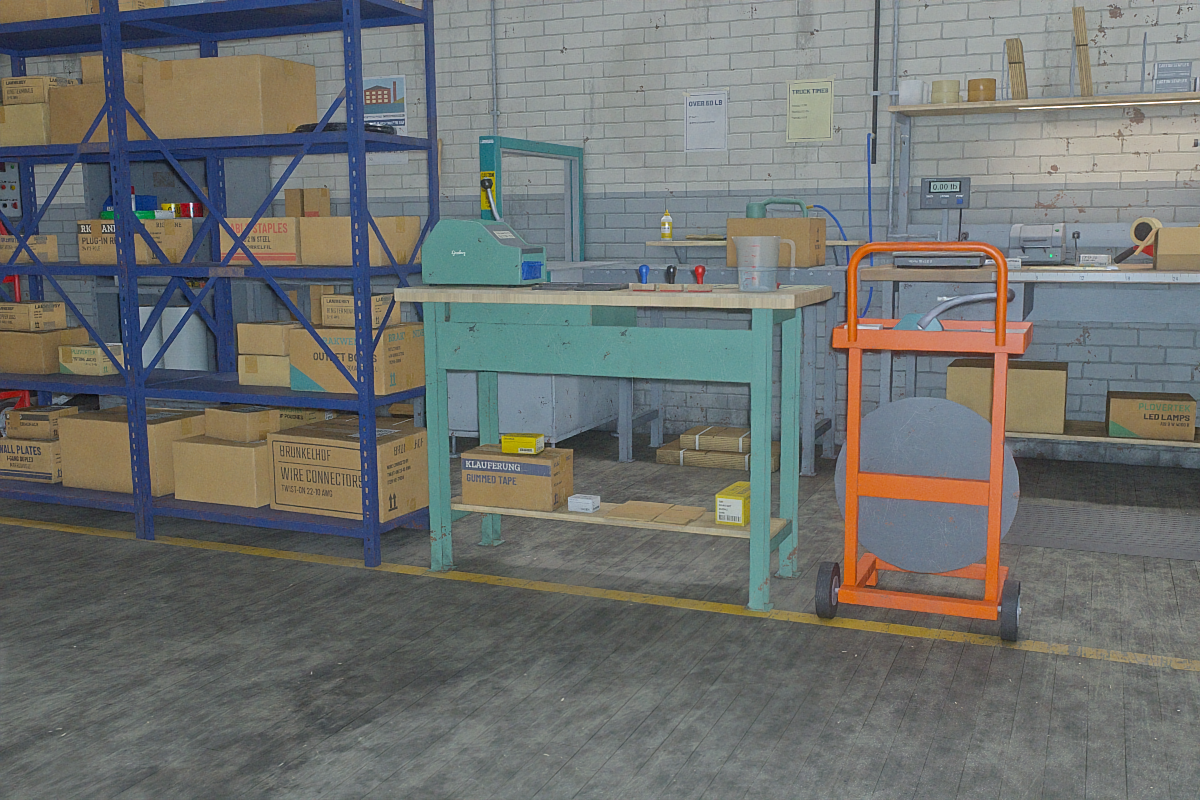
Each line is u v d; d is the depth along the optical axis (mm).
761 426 3113
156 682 2723
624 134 5744
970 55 5082
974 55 5076
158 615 3195
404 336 3751
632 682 2698
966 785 2191
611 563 3649
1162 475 4840
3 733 2454
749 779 2222
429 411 3507
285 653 2901
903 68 5197
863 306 5411
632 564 3636
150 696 2641
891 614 3151
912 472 3070
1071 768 2255
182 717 2526
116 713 2550
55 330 4344
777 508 4336
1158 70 4557
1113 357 5030
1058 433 4696
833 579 3095
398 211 6299
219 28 4025
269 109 3710
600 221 5856
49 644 2978
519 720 2496
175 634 3044
